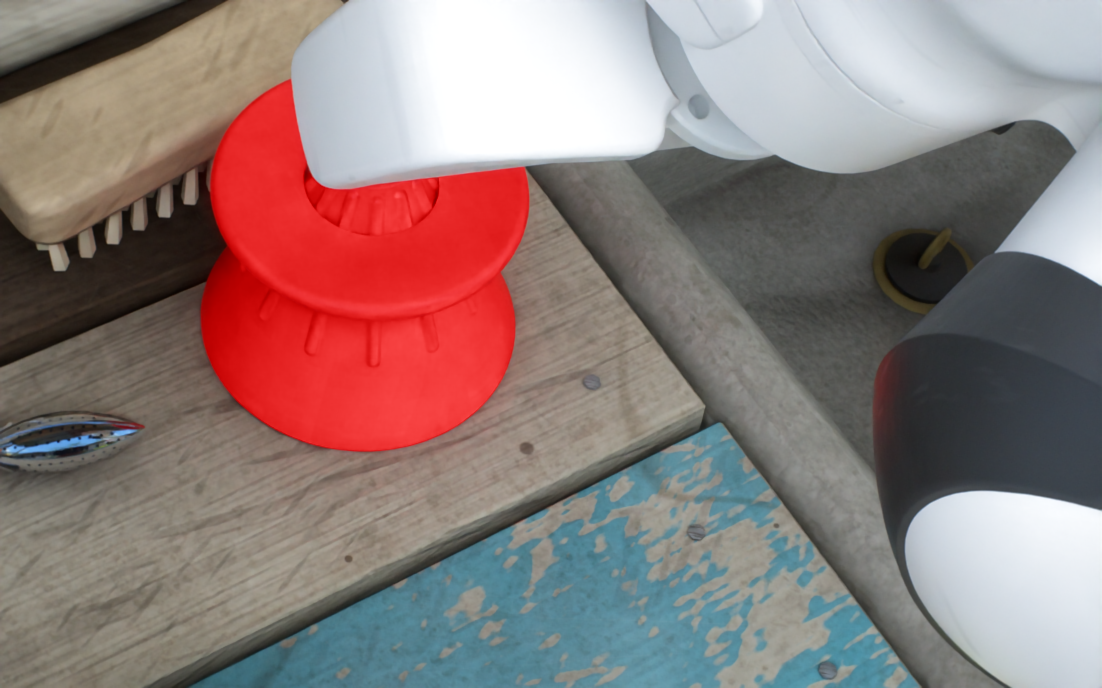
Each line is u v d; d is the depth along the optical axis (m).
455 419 0.798
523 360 0.821
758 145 0.546
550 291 0.841
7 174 0.779
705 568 0.780
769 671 0.760
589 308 0.839
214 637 0.740
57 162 0.784
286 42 0.830
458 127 0.504
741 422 0.826
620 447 0.806
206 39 0.826
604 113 0.517
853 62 0.455
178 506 0.767
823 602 0.779
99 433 0.757
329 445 0.787
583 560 0.776
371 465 0.787
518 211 0.756
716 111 0.541
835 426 0.836
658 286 0.851
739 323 0.844
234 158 0.753
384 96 0.514
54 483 0.766
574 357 0.825
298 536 0.766
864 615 0.778
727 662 0.760
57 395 0.786
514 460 0.796
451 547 0.785
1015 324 0.385
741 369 0.832
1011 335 0.383
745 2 0.465
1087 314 0.380
